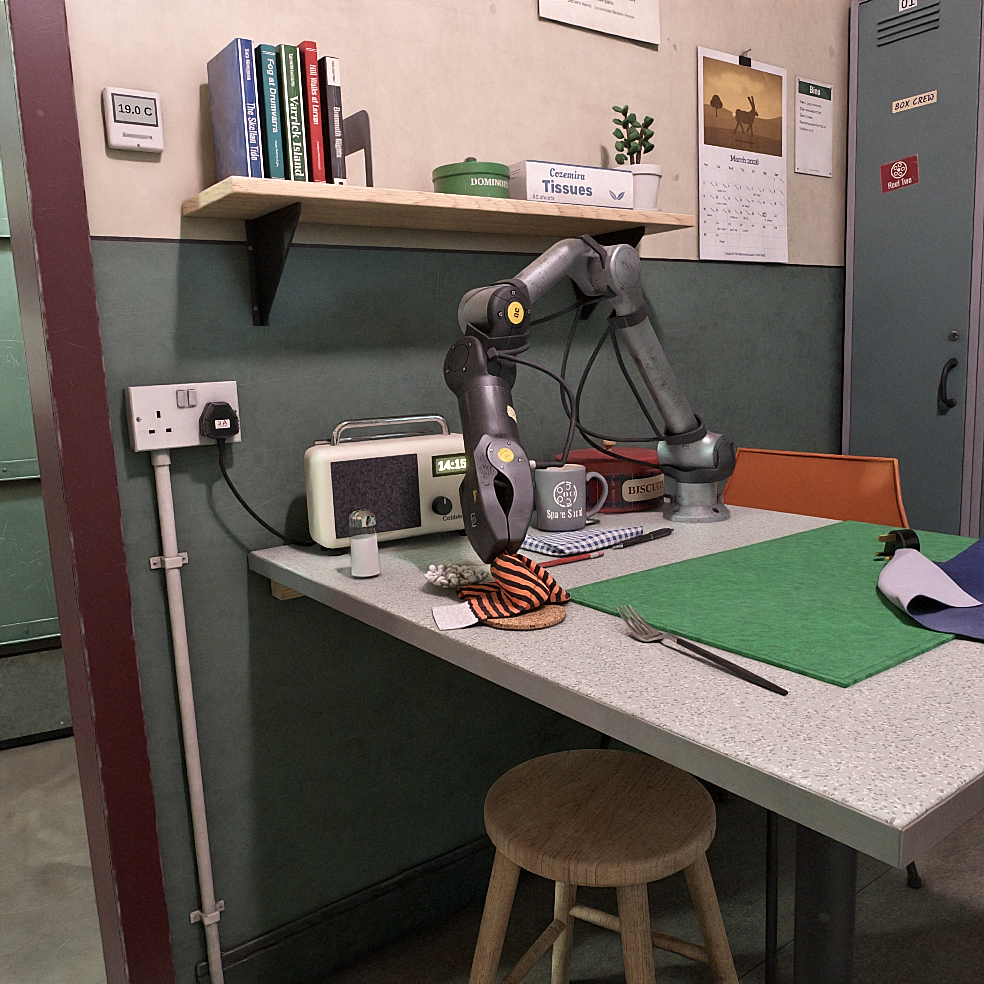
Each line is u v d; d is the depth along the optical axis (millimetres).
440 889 1560
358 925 1462
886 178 1993
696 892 1138
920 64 1898
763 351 1978
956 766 558
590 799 1107
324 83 1150
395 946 1506
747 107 1847
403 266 1397
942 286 1925
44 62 1052
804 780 550
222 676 1287
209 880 1284
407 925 1524
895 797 524
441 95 1405
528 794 1124
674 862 976
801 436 2102
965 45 1819
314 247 1302
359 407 1376
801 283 2038
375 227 1360
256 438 1280
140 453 1183
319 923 1421
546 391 1604
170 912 1277
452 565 1054
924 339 1973
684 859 985
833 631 814
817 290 2079
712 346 1870
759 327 1960
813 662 739
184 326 1201
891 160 1979
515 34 1479
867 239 2050
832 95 2029
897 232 1990
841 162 2083
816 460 1649
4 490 2274
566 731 1729
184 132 1173
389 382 1404
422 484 1268
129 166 1136
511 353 1028
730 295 1888
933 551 1095
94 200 1115
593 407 1679
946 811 523
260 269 1236
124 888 1218
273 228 1183
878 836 505
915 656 751
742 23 1820
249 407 1269
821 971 616
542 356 1590
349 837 1450
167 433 1168
